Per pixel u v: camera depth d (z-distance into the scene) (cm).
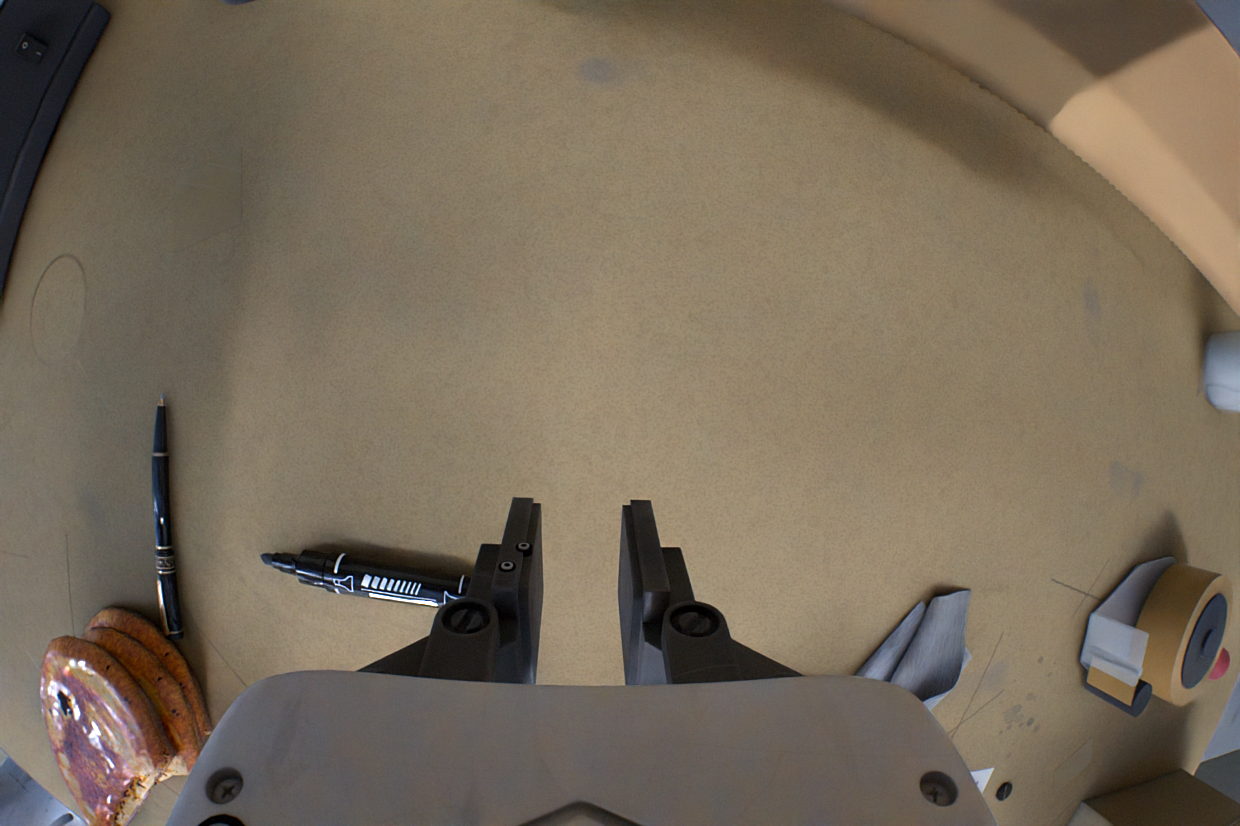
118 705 16.8
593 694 6.3
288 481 23.6
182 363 22.7
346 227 23.3
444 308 24.0
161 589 21.7
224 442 23.2
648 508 13.3
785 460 25.7
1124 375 27.9
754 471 25.6
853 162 25.3
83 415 22.0
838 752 5.4
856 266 25.6
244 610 23.7
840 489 26.1
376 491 24.1
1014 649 27.9
